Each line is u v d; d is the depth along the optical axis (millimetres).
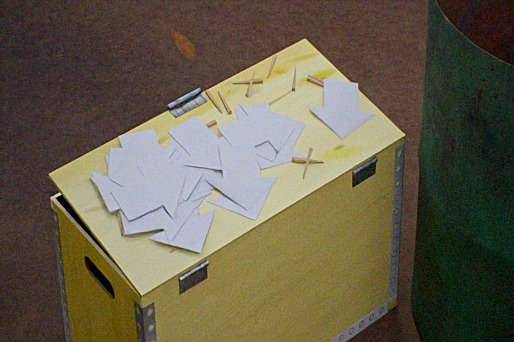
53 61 3300
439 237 2385
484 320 2345
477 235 2277
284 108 2454
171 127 2396
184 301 2194
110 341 2291
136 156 2321
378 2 3484
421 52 3302
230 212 2260
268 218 2256
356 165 2364
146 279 2142
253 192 2291
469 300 2354
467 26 2571
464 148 2237
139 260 2169
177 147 2354
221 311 2267
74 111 3137
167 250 2189
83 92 3195
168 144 2365
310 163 2357
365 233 2461
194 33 3384
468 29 2576
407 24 3401
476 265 2309
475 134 2202
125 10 3475
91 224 2217
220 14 3451
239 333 2323
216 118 2422
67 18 3452
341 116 2444
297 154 2369
